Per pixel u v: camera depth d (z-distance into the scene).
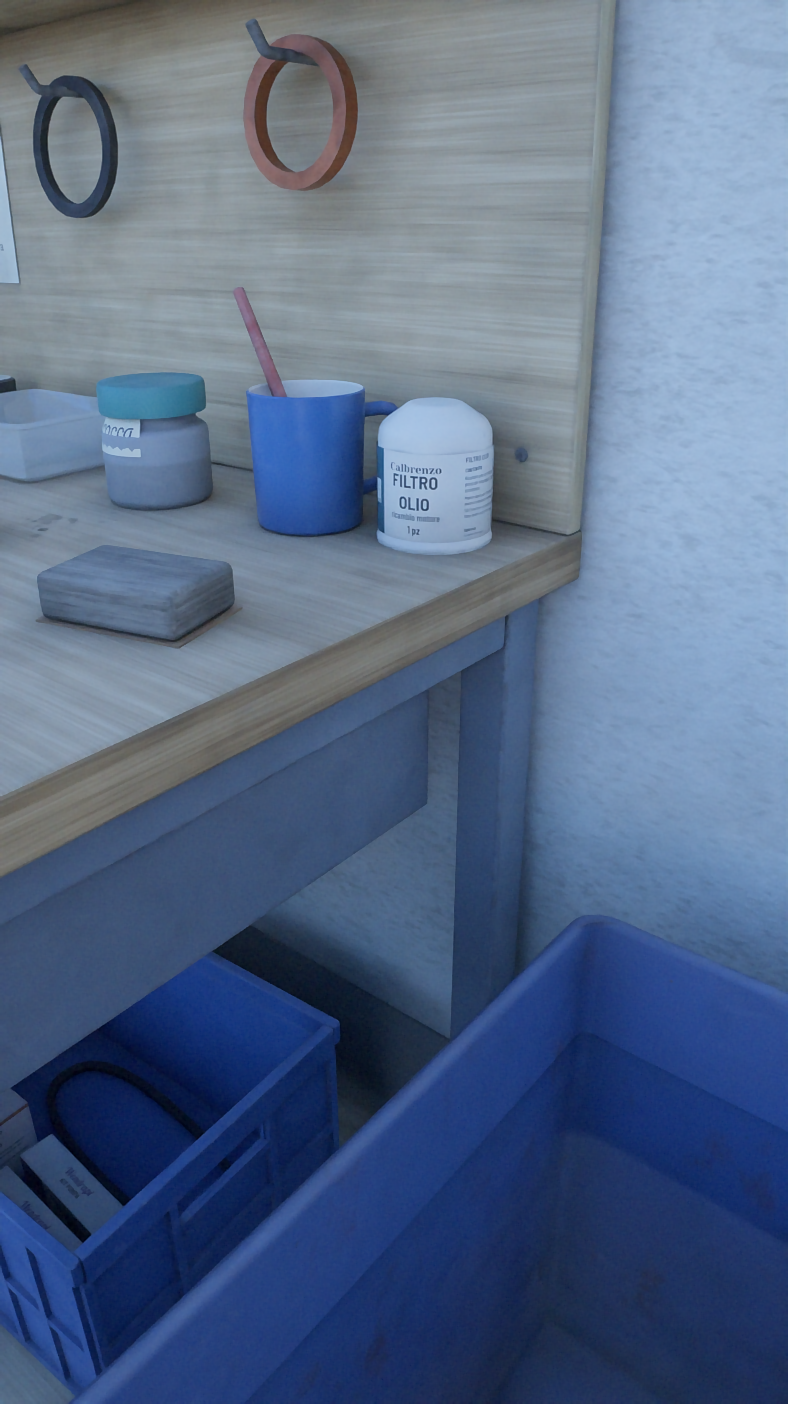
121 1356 0.380
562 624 0.736
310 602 0.564
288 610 0.552
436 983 0.971
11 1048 0.508
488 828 0.764
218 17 0.708
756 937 0.720
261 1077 0.979
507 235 0.627
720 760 0.691
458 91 0.613
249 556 0.639
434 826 0.897
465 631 0.606
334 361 0.752
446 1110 0.529
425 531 0.635
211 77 0.732
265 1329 0.443
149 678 0.473
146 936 0.565
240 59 0.709
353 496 0.680
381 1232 0.509
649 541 0.668
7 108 0.892
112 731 0.425
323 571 0.612
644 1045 0.634
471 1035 0.536
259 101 0.675
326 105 0.677
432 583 0.591
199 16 0.719
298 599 0.568
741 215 0.560
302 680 0.499
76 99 0.831
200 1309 0.399
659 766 0.724
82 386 0.960
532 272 0.625
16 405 0.954
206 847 0.584
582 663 0.736
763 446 0.598
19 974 0.499
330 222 0.710
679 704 0.696
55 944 0.513
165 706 0.446
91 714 0.439
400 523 0.640
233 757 0.507
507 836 0.773
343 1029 1.096
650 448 0.645
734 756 0.683
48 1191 0.866
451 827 0.883
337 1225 0.469
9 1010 0.500
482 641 0.668
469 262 0.651
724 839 0.710
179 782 0.451
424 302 0.684
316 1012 0.893
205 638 0.517
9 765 0.398
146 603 0.503
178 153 0.779
